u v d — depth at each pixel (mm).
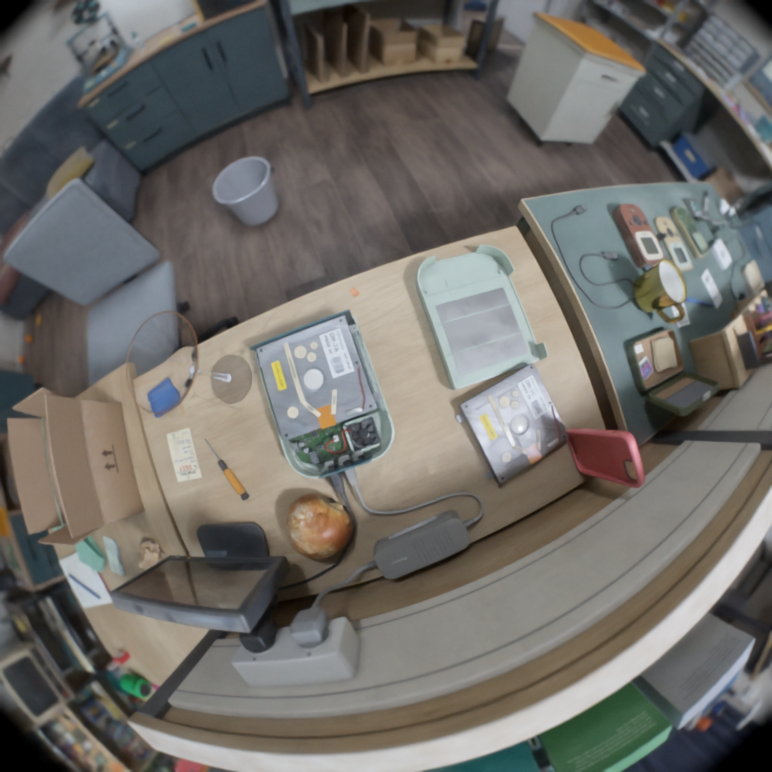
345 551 419
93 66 527
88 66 494
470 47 1443
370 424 444
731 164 961
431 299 471
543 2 1060
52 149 770
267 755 104
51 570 731
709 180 1106
